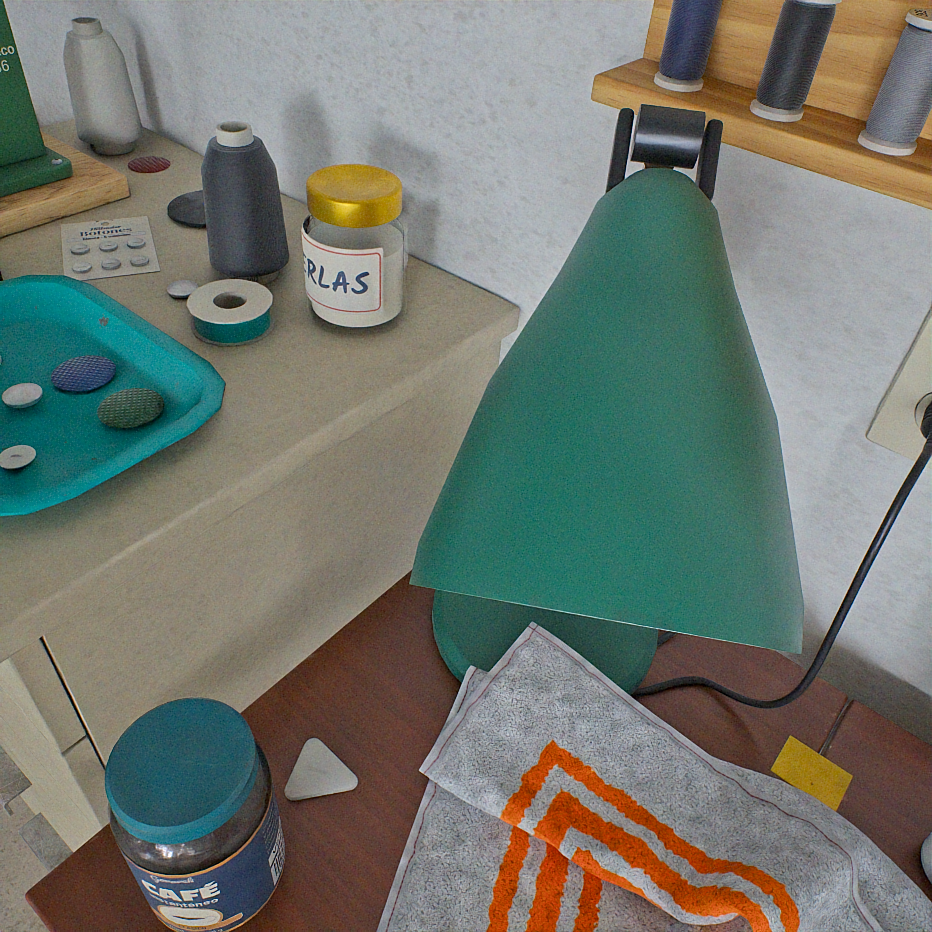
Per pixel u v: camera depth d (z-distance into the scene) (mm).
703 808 471
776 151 391
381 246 561
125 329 540
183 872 356
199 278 631
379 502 634
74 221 686
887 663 577
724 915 405
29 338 555
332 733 504
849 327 475
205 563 501
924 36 342
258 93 713
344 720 511
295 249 676
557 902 435
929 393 460
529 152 560
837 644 597
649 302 231
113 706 498
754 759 510
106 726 502
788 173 455
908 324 453
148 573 465
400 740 504
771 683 554
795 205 461
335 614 666
